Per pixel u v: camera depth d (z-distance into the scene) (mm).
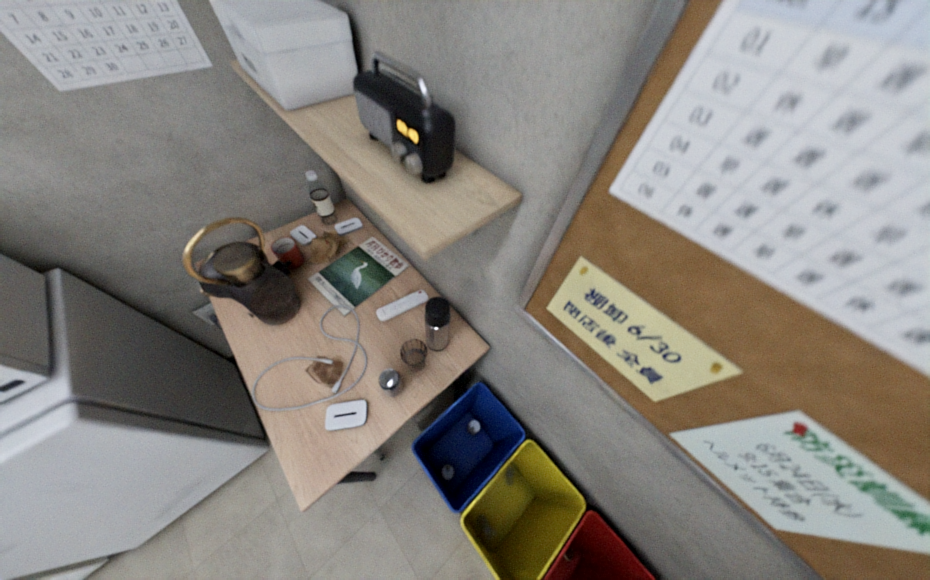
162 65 673
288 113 543
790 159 198
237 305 884
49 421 552
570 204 351
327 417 701
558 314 487
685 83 219
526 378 780
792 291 234
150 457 761
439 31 401
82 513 728
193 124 776
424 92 357
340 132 512
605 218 330
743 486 375
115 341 780
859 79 163
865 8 151
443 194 423
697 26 200
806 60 173
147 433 702
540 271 461
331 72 555
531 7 295
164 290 1003
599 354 462
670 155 250
